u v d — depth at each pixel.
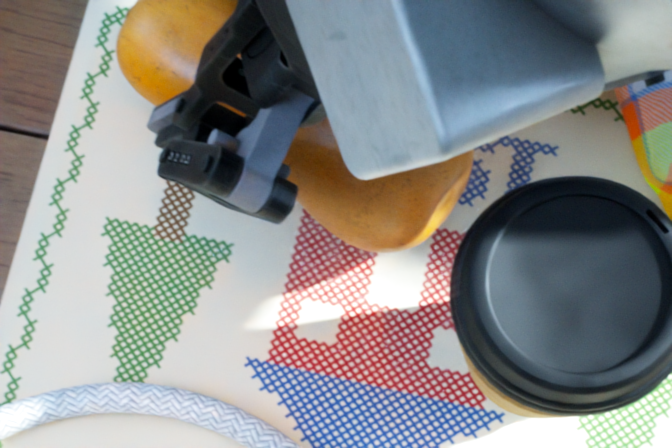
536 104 0.194
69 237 0.428
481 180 0.424
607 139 0.425
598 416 0.404
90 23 0.445
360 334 0.415
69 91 0.440
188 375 0.415
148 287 0.422
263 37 0.316
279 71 0.297
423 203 0.374
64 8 0.448
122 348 0.418
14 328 0.422
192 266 0.423
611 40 0.196
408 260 0.419
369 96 0.200
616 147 0.424
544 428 0.404
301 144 0.379
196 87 0.342
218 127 0.358
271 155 0.309
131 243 0.426
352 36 0.197
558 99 0.197
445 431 0.406
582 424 0.404
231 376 0.414
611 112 0.427
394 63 0.190
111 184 0.431
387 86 0.194
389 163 0.203
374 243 0.384
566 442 0.403
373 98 0.199
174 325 0.419
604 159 0.423
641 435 0.402
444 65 0.186
